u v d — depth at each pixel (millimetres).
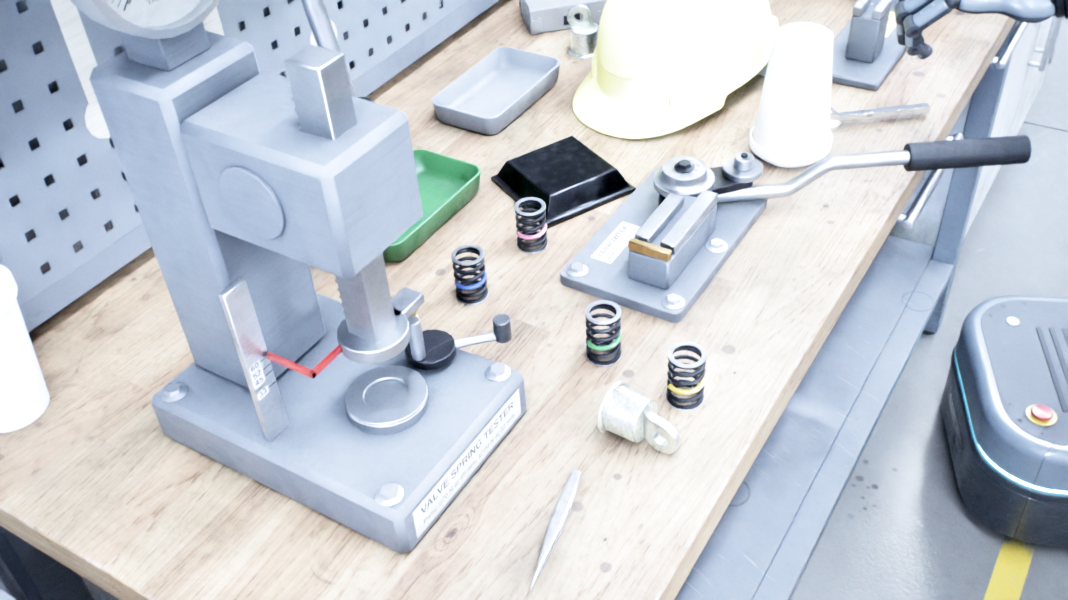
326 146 668
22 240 964
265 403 810
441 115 1285
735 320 985
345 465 807
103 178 1019
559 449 873
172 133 711
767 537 1647
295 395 870
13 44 899
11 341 881
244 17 1111
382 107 703
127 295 1068
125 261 1073
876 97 1283
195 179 727
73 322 1040
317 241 691
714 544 1642
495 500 836
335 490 795
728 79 1238
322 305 959
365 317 774
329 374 887
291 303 866
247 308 759
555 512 813
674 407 902
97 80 721
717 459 856
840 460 1759
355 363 896
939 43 1377
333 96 659
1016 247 2485
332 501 806
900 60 1349
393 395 848
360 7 1263
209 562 808
